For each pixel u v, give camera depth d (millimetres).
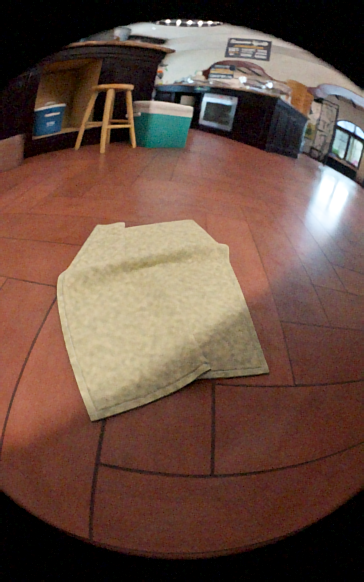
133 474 188
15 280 355
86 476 173
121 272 391
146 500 166
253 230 629
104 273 370
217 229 592
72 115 1427
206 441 230
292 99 2342
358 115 4323
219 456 217
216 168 1126
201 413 256
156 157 1127
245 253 530
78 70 1111
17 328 289
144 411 248
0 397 207
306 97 2379
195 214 637
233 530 136
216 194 796
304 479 187
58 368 264
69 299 343
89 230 502
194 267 452
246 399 277
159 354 304
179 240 514
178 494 176
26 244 434
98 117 1226
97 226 509
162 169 947
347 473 177
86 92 1150
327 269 560
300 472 196
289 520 136
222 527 141
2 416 190
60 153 1114
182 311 366
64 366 268
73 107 1371
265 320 385
